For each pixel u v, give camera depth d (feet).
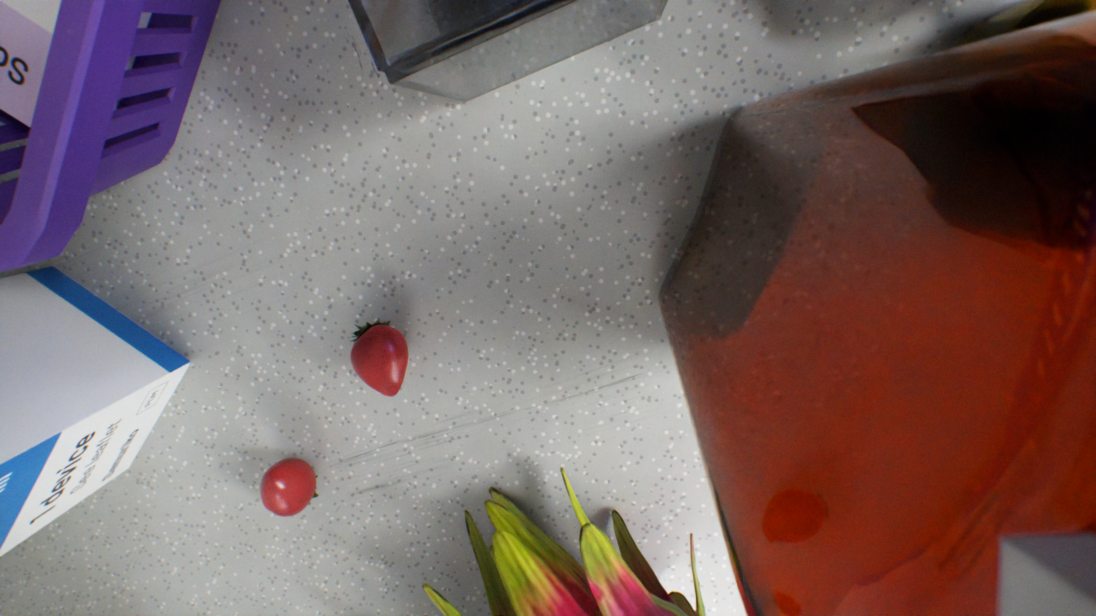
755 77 0.640
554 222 0.708
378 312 0.767
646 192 0.686
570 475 0.802
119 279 0.796
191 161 0.739
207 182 0.743
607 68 0.654
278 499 0.761
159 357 0.788
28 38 0.614
